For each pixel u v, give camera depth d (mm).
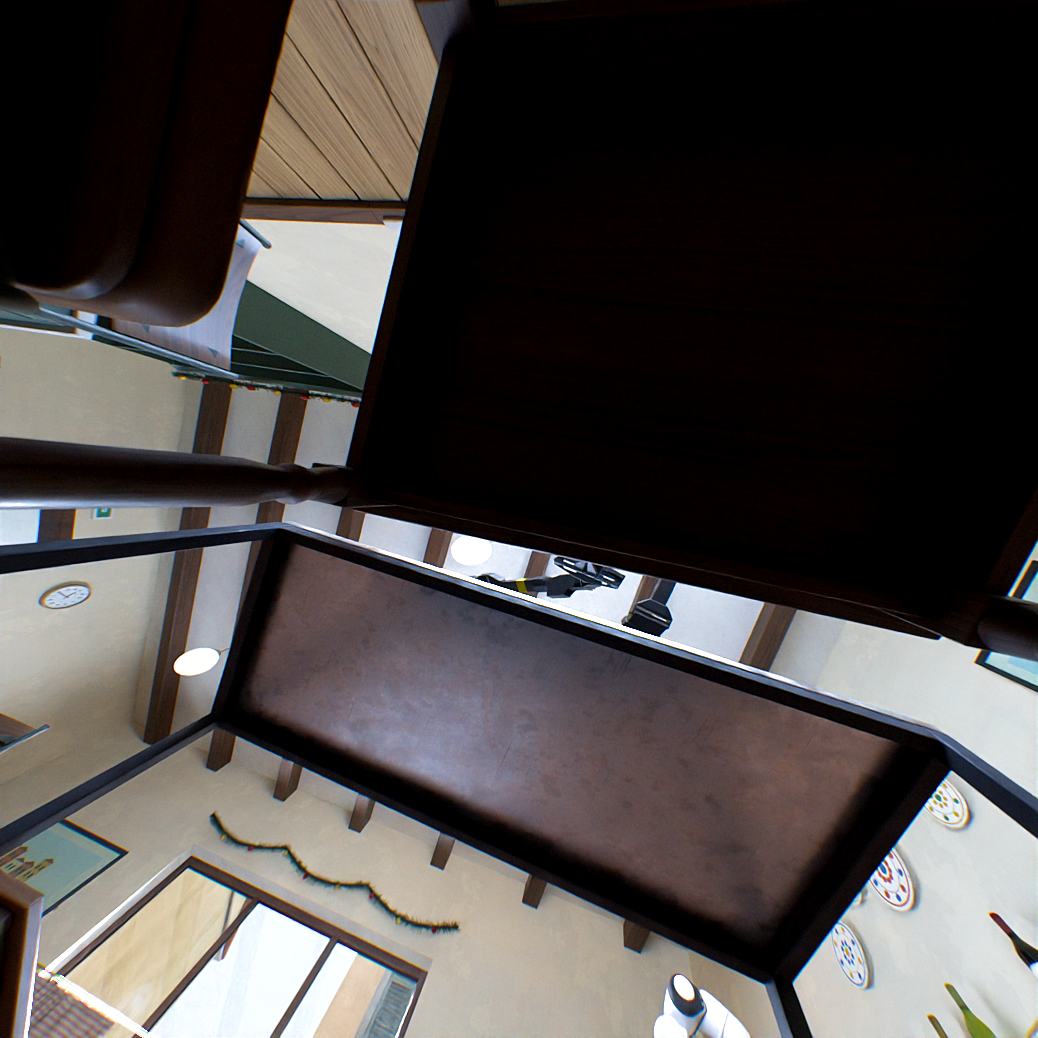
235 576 3587
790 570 351
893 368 374
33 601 3004
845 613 402
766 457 406
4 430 2577
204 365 613
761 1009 2079
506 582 894
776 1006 378
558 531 378
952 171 351
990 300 352
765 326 396
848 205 371
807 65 339
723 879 422
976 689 1591
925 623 317
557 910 3010
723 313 403
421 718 493
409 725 499
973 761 318
